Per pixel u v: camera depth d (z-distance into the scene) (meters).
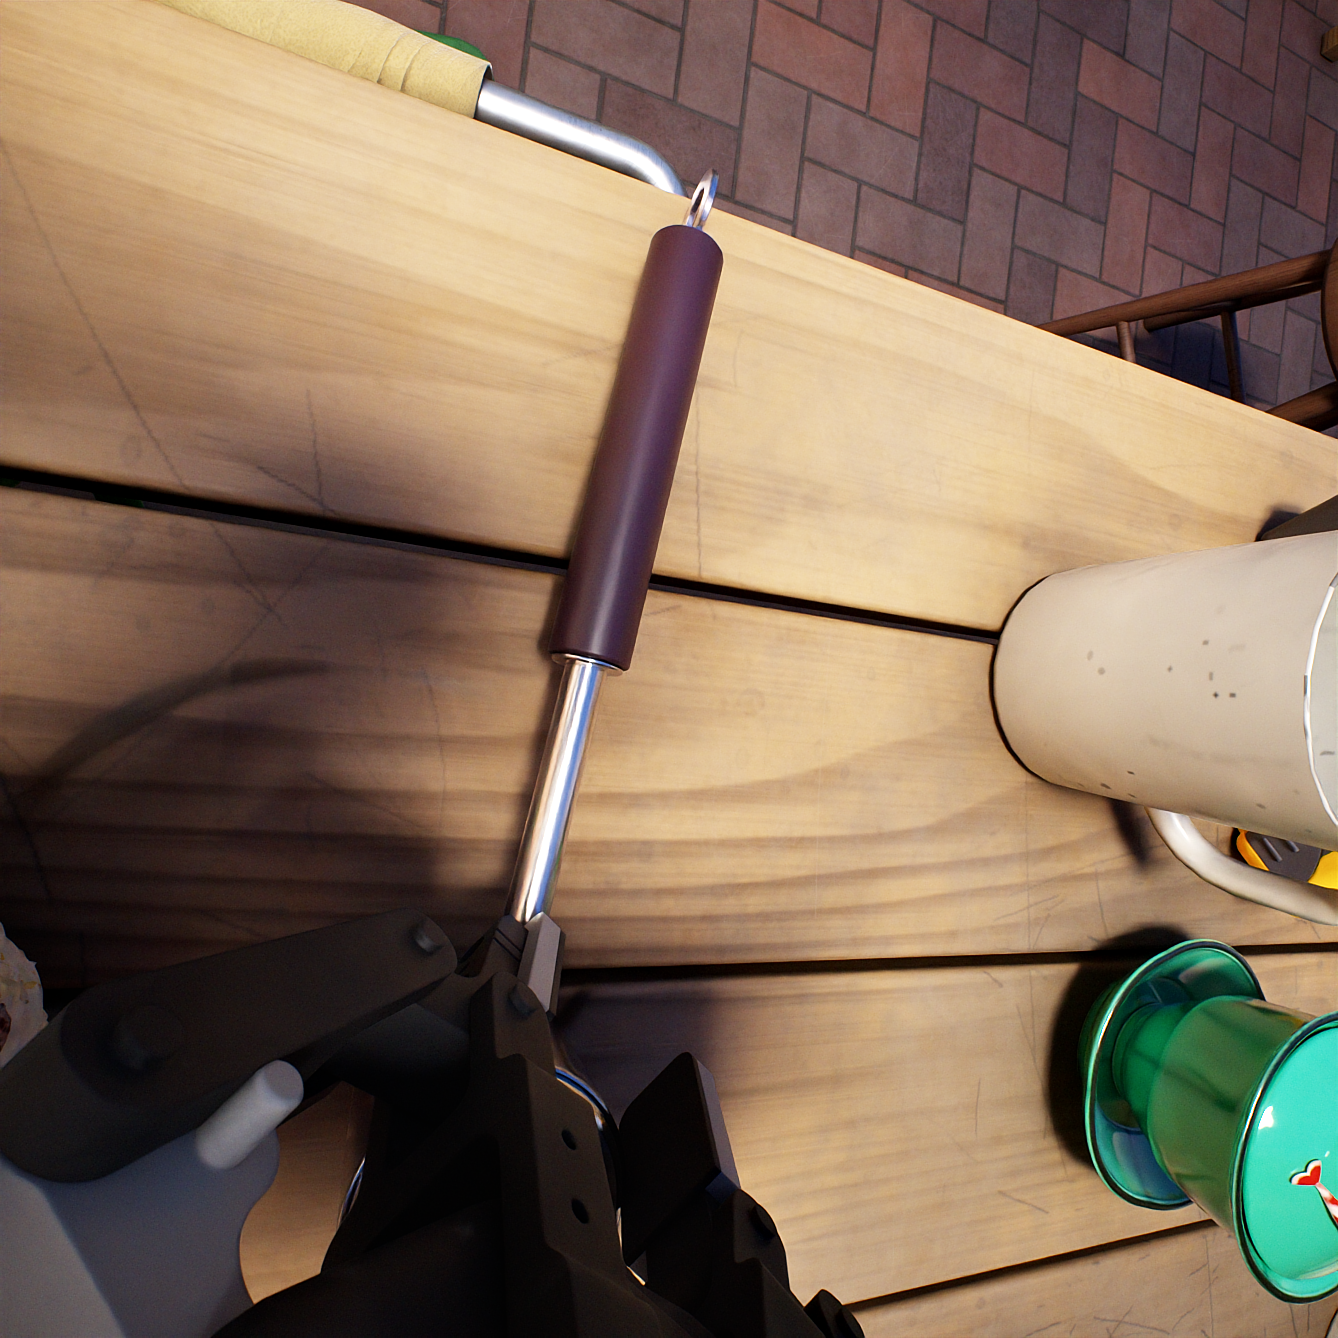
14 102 0.151
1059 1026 0.264
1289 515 0.302
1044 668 0.224
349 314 0.175
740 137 1.074
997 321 0.245
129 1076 0.054
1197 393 0.280
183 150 0.162
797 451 0.219
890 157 1.165
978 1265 0.253
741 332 0.211
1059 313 1.300
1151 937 0.279
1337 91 1.563
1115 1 1.328
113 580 0.159
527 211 0.189
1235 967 0.267
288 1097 0.064
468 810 0.188
